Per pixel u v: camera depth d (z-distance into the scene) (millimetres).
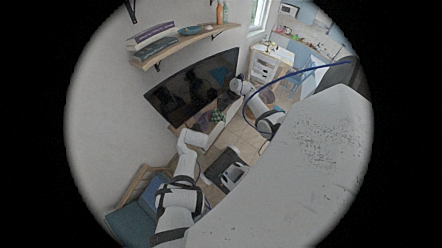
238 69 1550
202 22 468
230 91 490
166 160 1119
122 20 153
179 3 268
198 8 362
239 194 53
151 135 704
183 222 135
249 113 1383
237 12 608
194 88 600
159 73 493
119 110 377
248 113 1457
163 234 88
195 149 750
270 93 1274
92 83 194
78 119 179
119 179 516
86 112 210
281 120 272
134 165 643
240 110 1633
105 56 191
